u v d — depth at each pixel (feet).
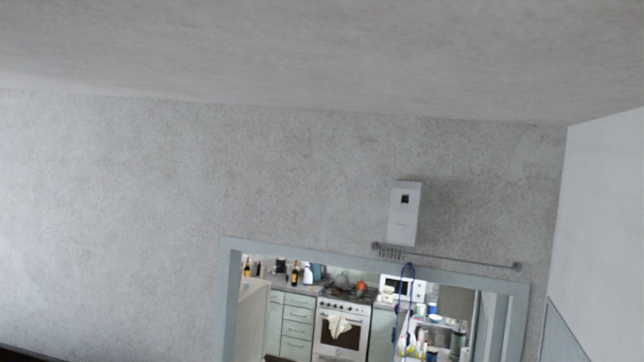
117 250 6.204
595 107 2.968
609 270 2.983
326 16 1.434
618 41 1.410
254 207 5.591
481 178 4.828
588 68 1.832
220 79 3.291
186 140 5.814
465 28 1.426
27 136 6.555
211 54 2.297
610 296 2.912
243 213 5.638
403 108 4.243
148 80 3.789
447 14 1.301
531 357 4.774
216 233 5.758
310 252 5.397
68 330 6.519
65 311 6.516
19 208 6.666
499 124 4.751
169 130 5.878
